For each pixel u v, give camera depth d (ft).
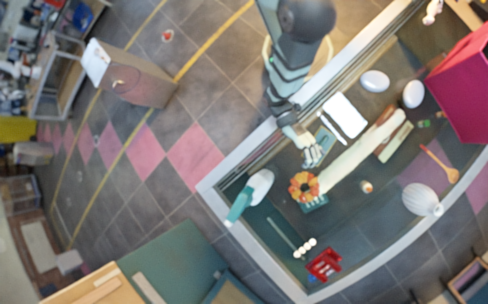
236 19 5.474
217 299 4.222
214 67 5.737
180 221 6.285
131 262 3.519
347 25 4.438
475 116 1.017
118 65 3.884
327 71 1.896
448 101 1.306
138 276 3.311
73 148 8.733
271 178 1.956
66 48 7.857
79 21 7.723
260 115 5.321
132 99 4.984
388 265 4.139
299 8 0.713
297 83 1.327
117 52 4.408
